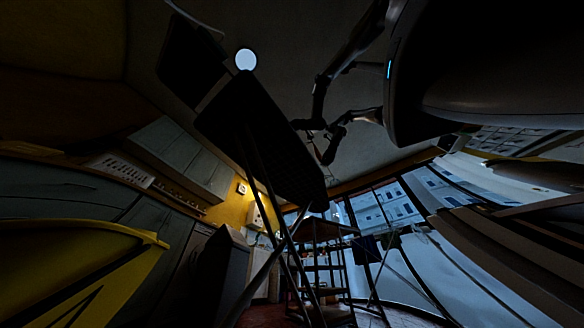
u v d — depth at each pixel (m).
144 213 0.987
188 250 1.168
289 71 1.622
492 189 1.613
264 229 3.095
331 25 1.225
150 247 0.402
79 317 0.324
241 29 1.278
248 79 0.414
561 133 0.857
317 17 1.187
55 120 1.177
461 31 0.243
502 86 0.200
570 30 0.185
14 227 0.245
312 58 1.489
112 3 1.188
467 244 0.995
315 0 1.112
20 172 0.739
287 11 1.166
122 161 1.051
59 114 1.204
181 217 1.252
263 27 1.265
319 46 1.381
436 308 1.332
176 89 0.437
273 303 1.737
